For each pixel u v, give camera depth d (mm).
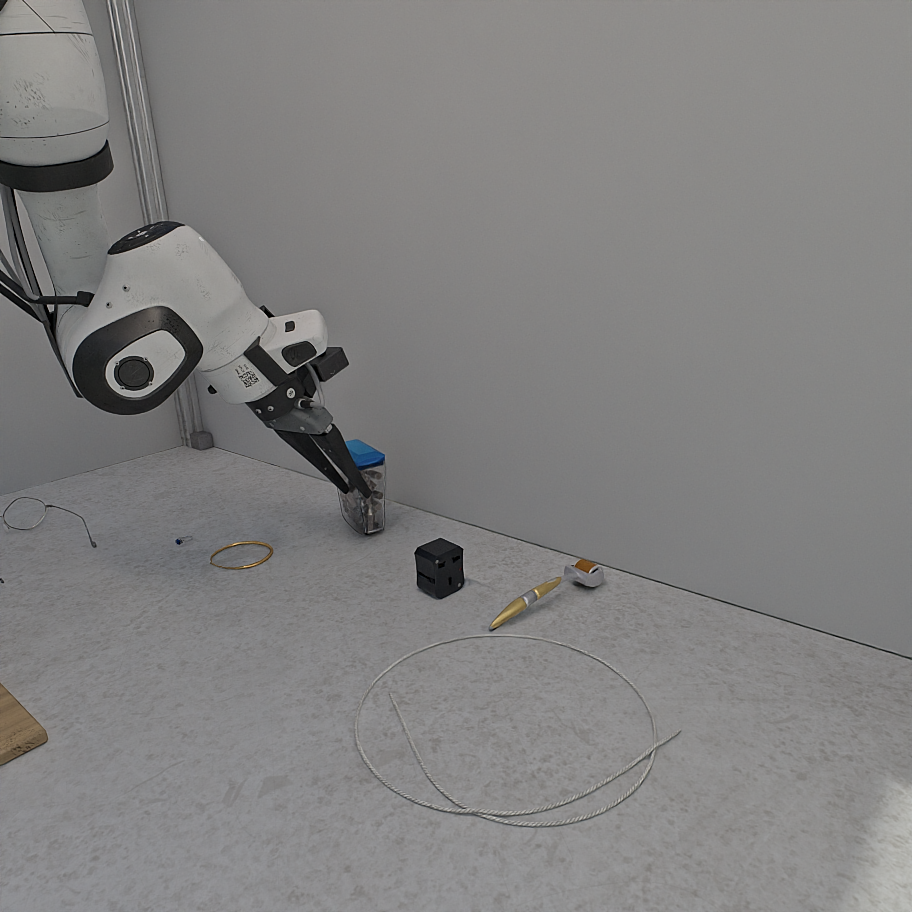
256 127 967
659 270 653
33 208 639
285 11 873
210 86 1008
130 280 616
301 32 865
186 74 1036
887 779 476
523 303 760
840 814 450
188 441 1271
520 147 712
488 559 809
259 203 1007
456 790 482
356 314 937
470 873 420
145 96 1110
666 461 700
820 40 526
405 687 592
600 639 647
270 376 698
